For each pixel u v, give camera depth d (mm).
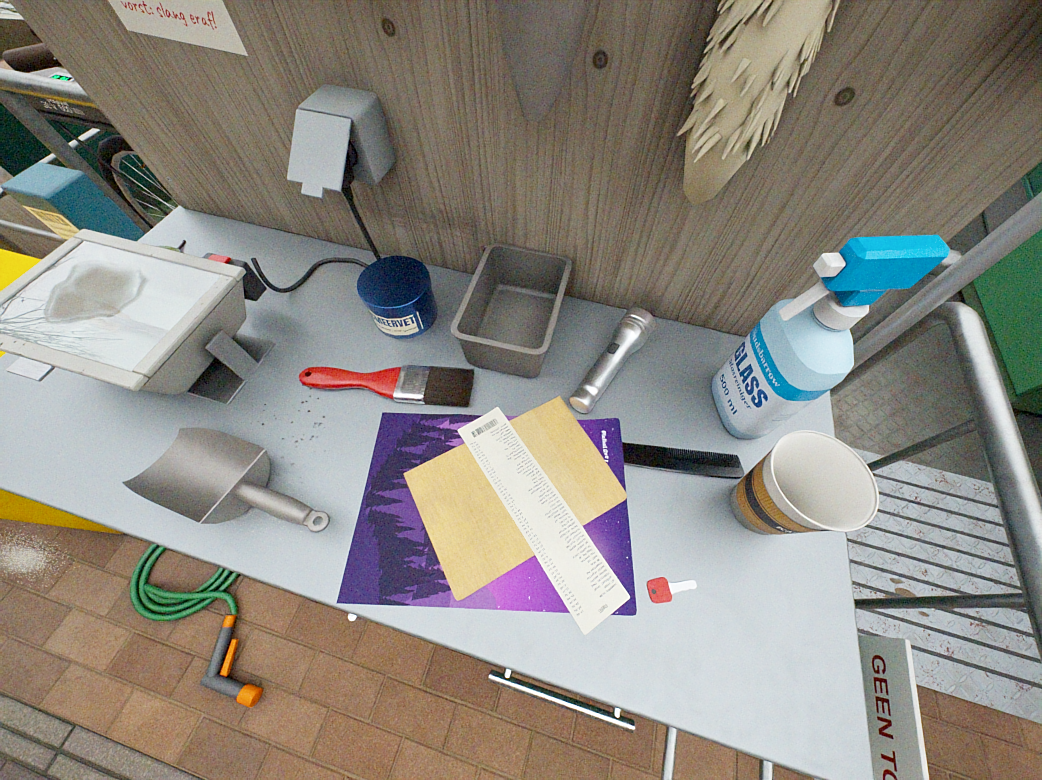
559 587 395
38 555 1211
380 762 992
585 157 412
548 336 462
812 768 332
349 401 497
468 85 385
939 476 1392
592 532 423
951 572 1232
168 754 991
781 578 405
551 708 1052
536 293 589
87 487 437
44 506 1008
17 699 1042
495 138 422
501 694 1065
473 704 1054
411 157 470
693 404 506
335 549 410
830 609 392
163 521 420
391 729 1025
